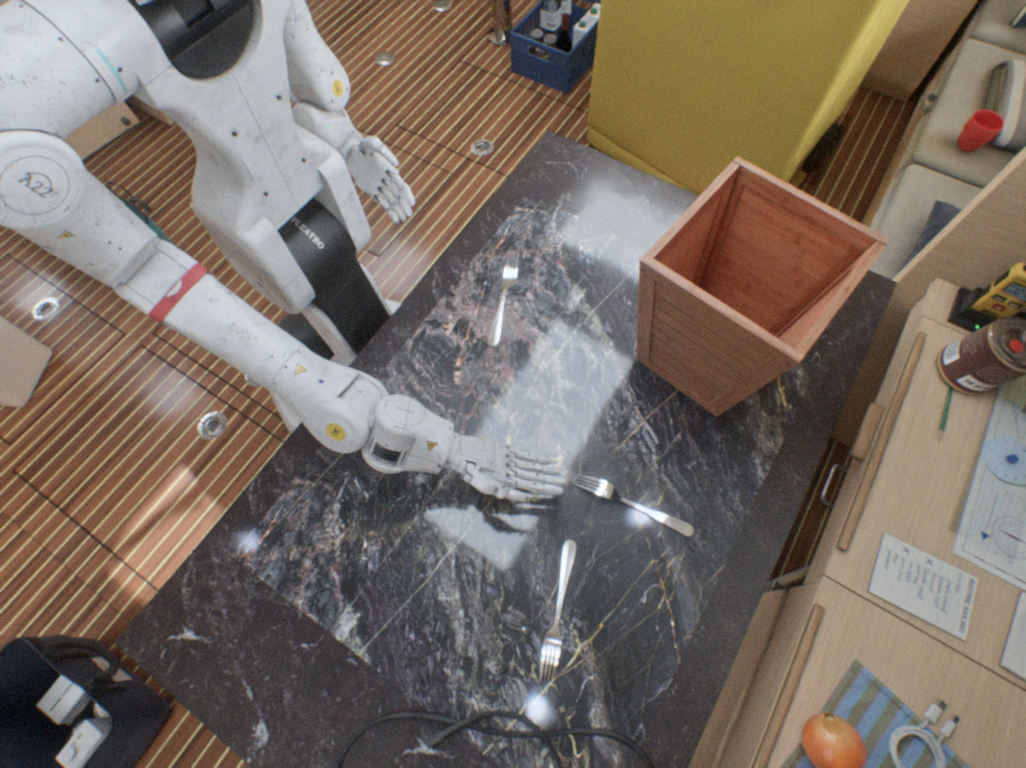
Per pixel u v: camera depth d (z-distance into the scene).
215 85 0.607
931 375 1.051
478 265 1.141
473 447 0.840
